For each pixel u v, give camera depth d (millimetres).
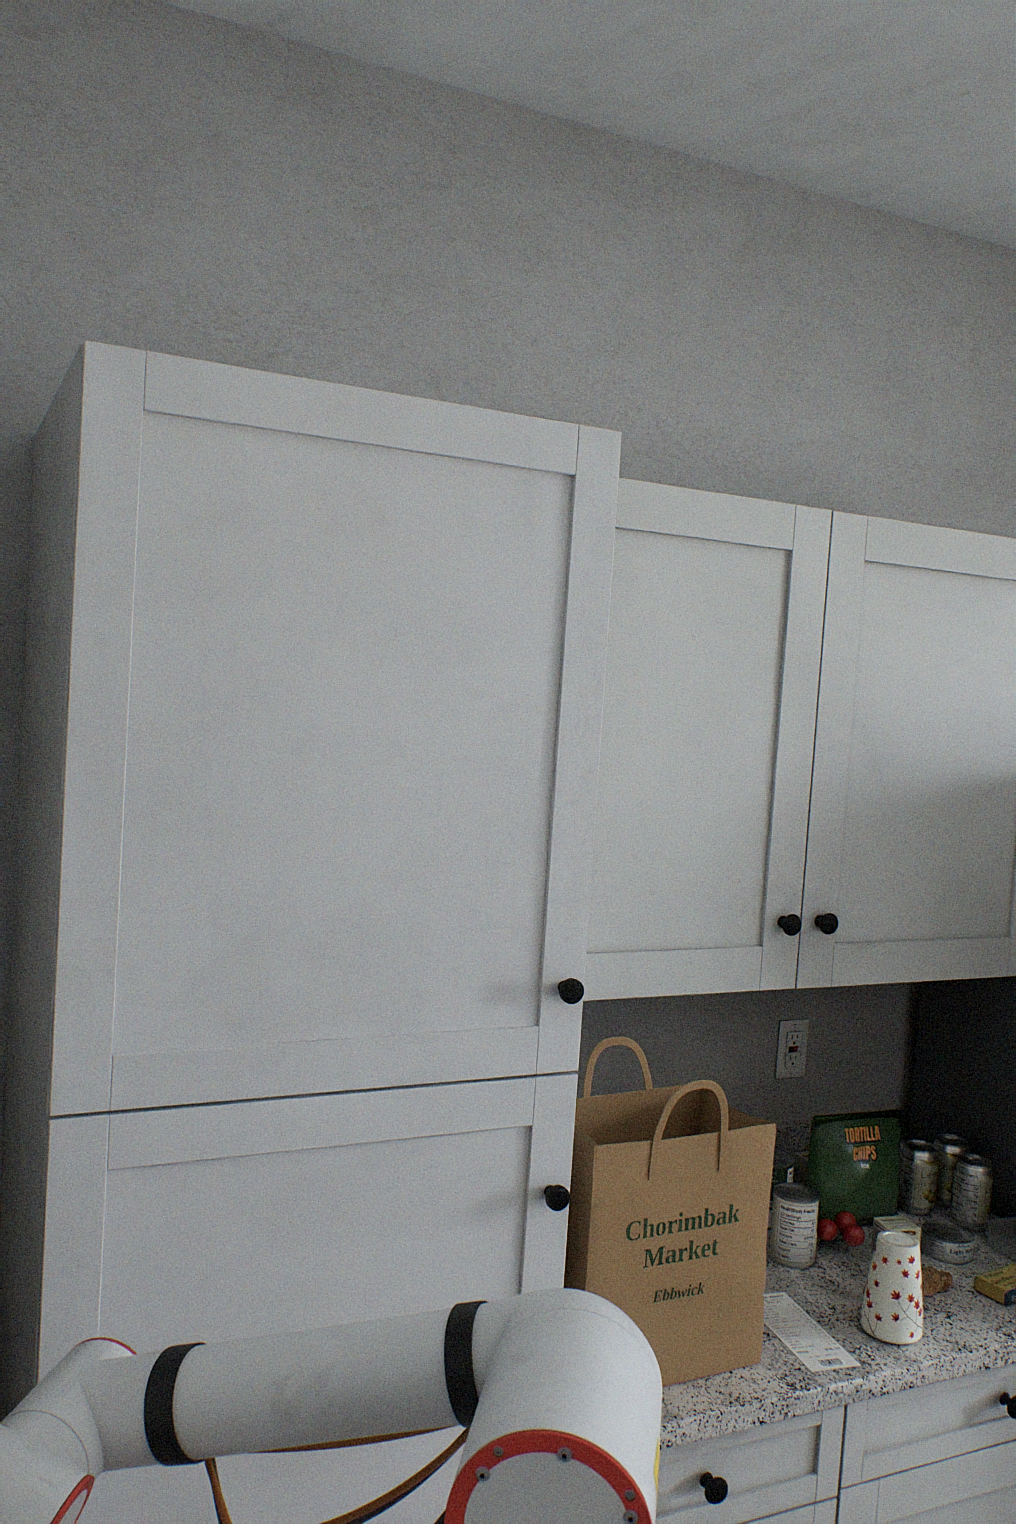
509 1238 1477
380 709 1357
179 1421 884
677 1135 1822
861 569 1959
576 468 1430
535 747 1442
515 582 1415
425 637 1373
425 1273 1433
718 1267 1654
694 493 1815
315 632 1319
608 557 1457
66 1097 1239
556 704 1450
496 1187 1464
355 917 1363
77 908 1230
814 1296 1906
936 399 2427
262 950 1321
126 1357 937
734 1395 1619
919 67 1809
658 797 1838
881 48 1764
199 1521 1338
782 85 1887
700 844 1876
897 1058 2513
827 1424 1704
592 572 1449
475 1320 873
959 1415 1824
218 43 1799
